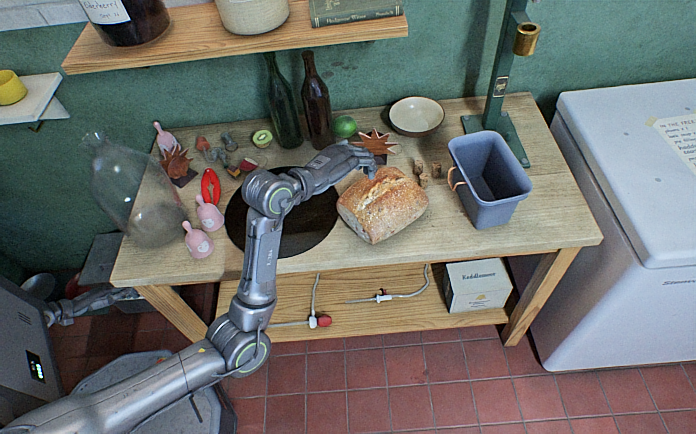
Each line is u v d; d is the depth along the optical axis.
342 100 1.308
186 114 1.319
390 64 1.214
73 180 1.529
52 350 0.896
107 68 0.937
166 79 1.215
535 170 1.114
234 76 1.219
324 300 1.622
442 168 1.148
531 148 1.163
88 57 0.937
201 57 0.928
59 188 1.559
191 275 1.018
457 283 1.440
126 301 1.740
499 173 1.015
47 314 1.174
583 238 0.978
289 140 1.270
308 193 0.786
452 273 1.465
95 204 1.643
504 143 0.991
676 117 1.088
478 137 1.020
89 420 0.643
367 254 1.005
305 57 1.183
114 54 0.934
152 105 1.285
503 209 0.954
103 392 0.695
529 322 1.424
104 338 1.778
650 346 1.329
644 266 0.902
